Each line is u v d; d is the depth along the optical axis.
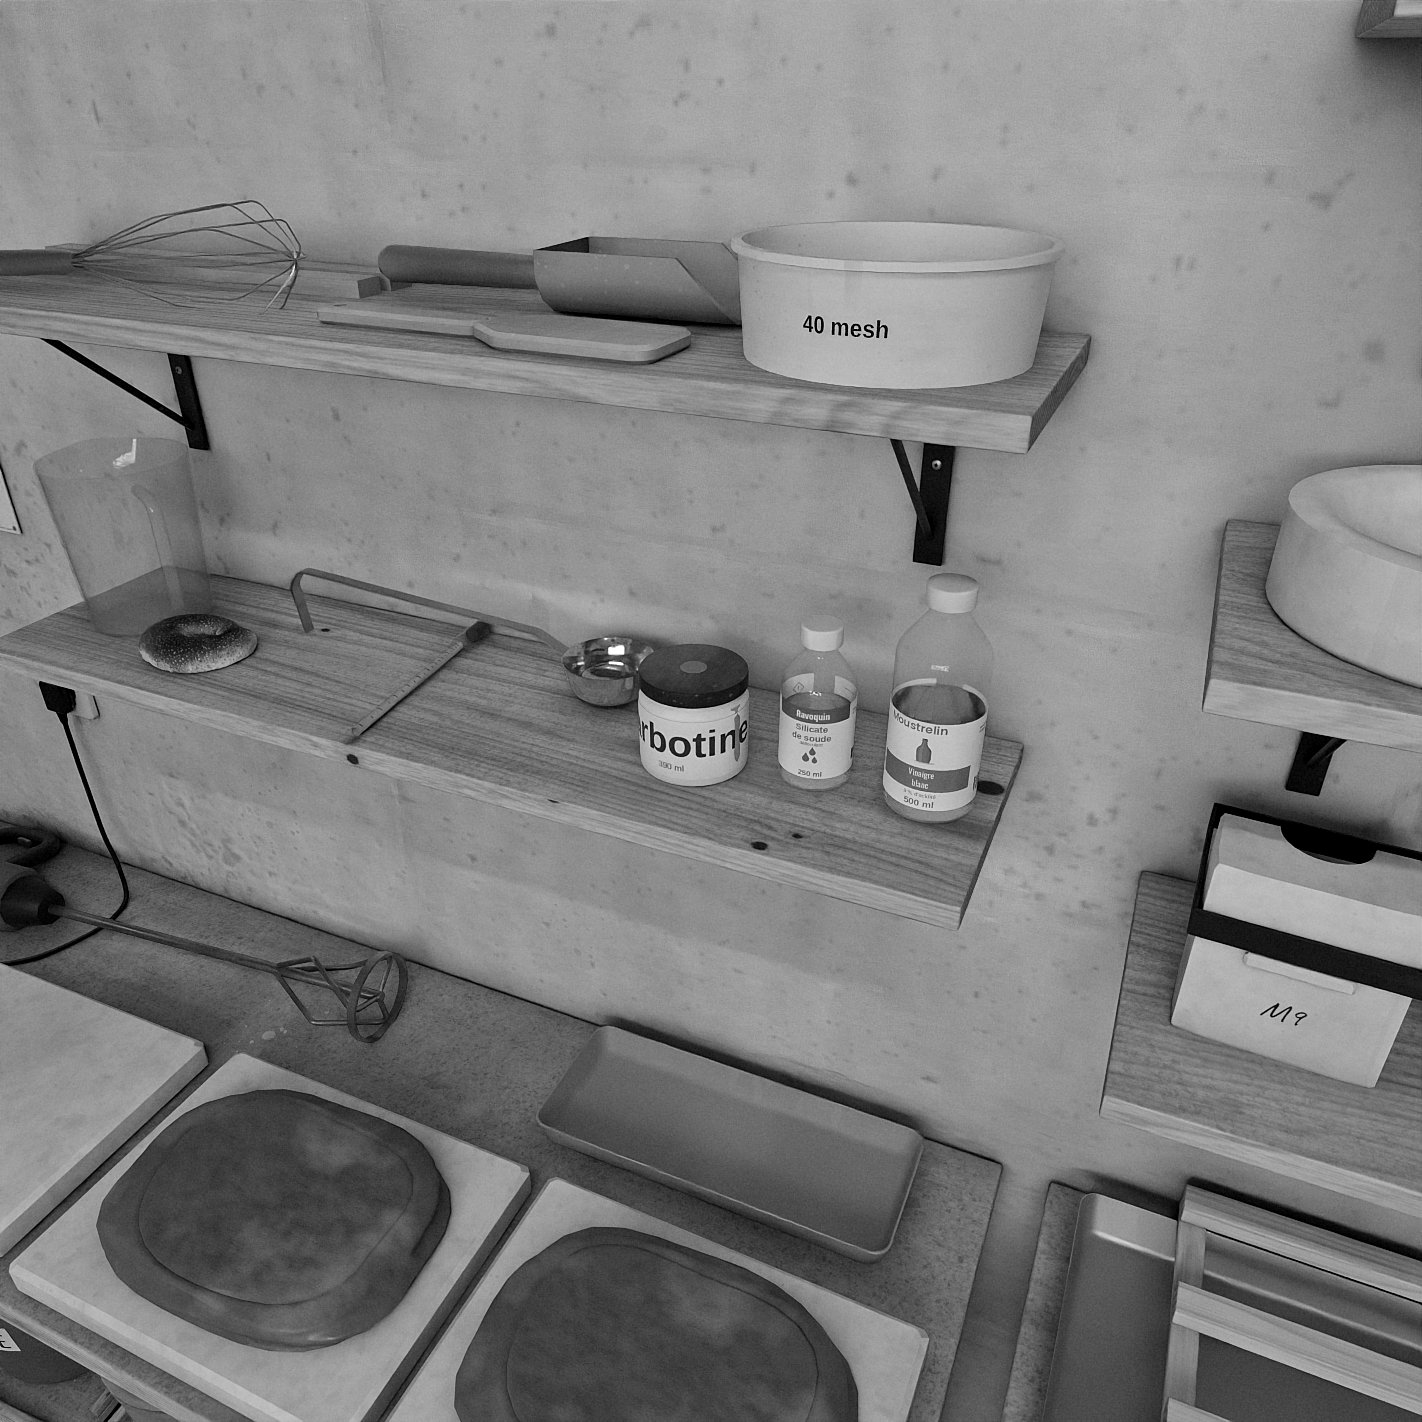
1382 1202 0.697
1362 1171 0.697
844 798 0.881
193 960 1.471
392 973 1.450
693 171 0.851
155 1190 1.085
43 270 0.921
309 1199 1.078
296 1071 1.306
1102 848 0.972
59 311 0.860
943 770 0.823
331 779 1.372
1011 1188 1.215
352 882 1.453
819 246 0.776
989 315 0.634
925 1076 1.187
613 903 1.262
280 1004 1.401
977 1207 1.149
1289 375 0.750
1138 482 0.822
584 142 0.875
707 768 0.886
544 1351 0.949
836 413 0.639
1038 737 0.950
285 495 1.182
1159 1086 0.756
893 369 0.641
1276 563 0.659
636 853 1.212
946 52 0.747
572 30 0.840
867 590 0.953
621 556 1.040
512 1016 1.383
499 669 1.073
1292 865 0.729
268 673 1.066
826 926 1.146
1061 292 0.784
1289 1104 0.743
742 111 0.816
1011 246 0.736
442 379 0.739
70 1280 1.037
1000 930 1.060
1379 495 0.688
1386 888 0.708
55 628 1.153
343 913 1.491
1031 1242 1.239
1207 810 0.917
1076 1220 1.136
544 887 1.297
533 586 1.100
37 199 1.133
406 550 1.148
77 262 0.903
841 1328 0.998
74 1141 1.173
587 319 0.769
